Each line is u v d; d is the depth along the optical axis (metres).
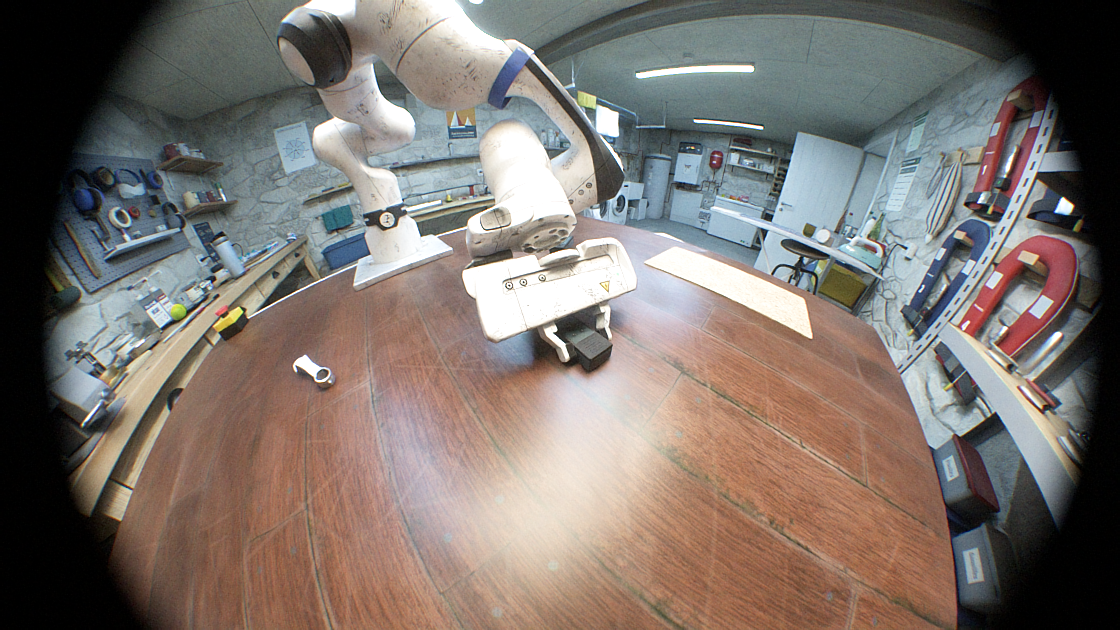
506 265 0.202
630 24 0.746
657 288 0.381
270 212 0.902
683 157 3.841
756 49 0.718
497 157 0.201
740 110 1.916
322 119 0.886
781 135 2.225
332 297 0.366
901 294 0.534
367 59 0.117
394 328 0.283
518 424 0.182
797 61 0.632
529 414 0.190
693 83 1.574
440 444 0.160
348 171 0.311
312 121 0.835
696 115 2.624
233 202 0.567
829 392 0.183
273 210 0.917
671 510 0.123
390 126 0.304
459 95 0.159
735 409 0.186
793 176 1.747
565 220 0.226
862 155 1.015
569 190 0.276
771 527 0.096
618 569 0.094
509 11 0.690
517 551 0.103
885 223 0.727
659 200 4.627
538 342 0.267
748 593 0.065
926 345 0.182
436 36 0.100
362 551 0.078
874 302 0.767
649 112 2.952
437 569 0.085
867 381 0.183
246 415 0.121
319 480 0.107
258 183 0.719
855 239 0.714
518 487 0.139
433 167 1.897
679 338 0.274
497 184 0.213
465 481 0.138
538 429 0.179
